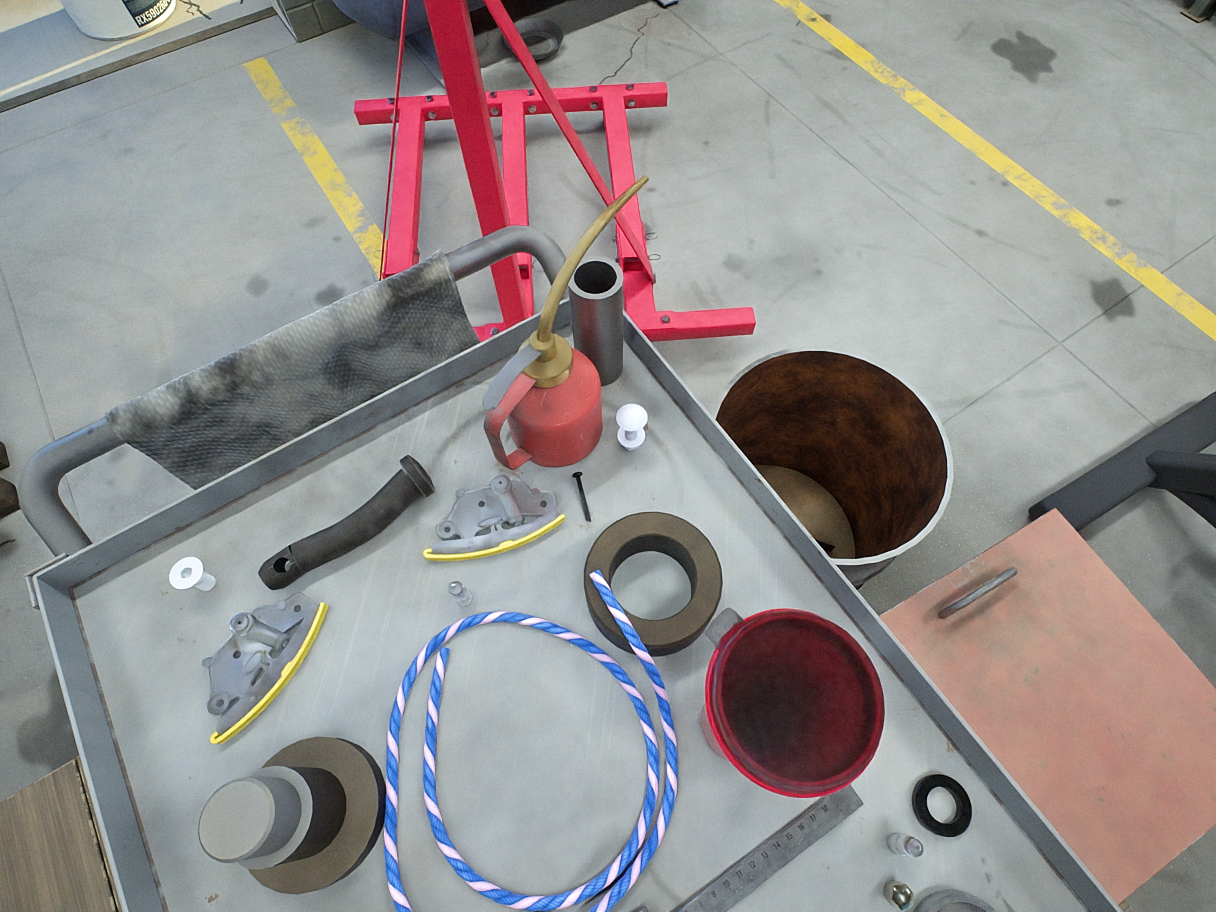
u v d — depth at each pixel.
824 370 1.109
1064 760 0.770
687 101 2.016
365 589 0.511
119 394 1.552
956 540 1.390
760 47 2.135
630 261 1.598
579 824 0.440
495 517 0.500
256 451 0.585
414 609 0.505
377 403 0.553
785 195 1.839
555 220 1.797
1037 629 0.838
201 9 2.235
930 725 0.467
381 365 0.590
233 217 1.804
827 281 1.702
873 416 1.143
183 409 0.505
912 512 1.074
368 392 0.617
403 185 1.674
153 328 1.638
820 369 1.108
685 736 0.465
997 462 1.471
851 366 1.079
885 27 2.184
